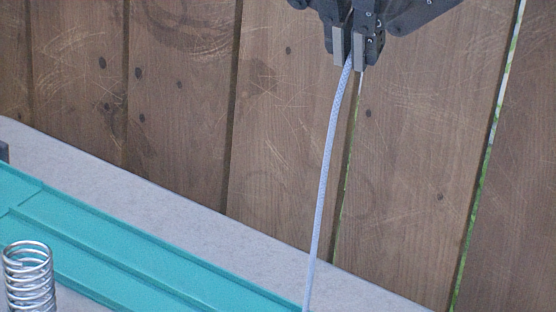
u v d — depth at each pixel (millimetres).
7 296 940
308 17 1178
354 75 1181
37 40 1409
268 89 1249
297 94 1231
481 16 1072
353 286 1054
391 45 1139
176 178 1389
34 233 1068
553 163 1102
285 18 1194
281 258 1077
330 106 1214
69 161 1174
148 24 1300
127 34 1336
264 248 1087
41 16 1386
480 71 1099
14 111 1493
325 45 651
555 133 1087
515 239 1166
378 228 1255
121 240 1071
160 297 1011
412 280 1263
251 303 1016
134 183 1153
